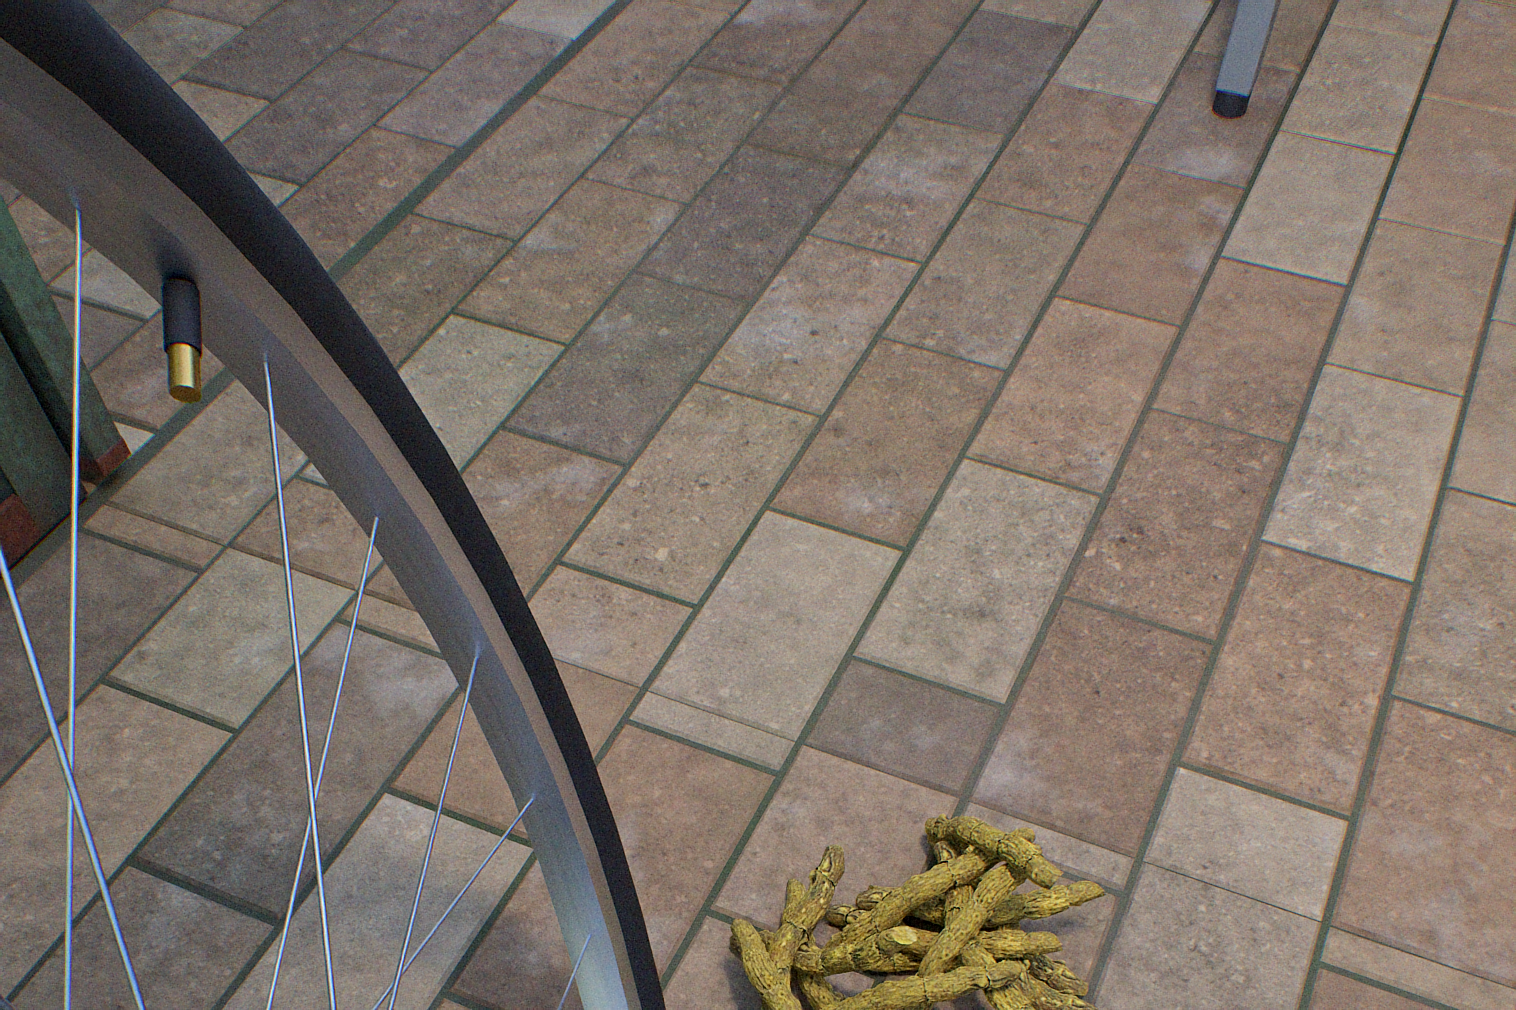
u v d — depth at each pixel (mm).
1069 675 867
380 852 797
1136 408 1011
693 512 954
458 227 1154
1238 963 750
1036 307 1081
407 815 812
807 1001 740
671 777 825
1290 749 832
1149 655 877
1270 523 944
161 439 1006
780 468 978
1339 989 741
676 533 943
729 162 1206
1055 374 1034
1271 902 774
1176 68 1288
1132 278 1101
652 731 849
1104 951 758
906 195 1171
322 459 410
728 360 1047
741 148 1219
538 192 1177
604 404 1020
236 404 1023
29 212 1167
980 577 916
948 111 1245
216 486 973
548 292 1097
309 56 1312
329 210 1165
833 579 917
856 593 909
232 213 340
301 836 803
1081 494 961
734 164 1199
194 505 962
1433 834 796
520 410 1018
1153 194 1167
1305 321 1070
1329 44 1306
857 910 753
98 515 957
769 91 1267
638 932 582
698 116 1245
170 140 316
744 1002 740
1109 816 807
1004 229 1141
